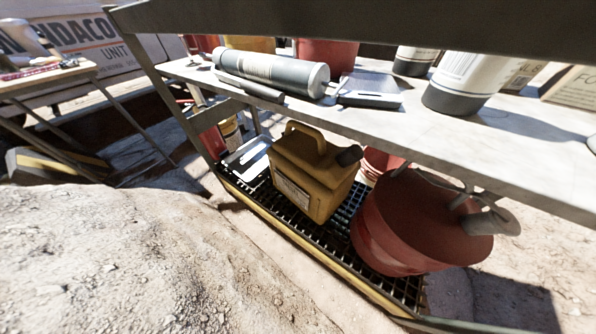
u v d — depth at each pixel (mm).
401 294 503
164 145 1550
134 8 296
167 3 229
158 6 246
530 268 596
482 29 84
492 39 84
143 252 446
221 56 353
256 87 277
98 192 597
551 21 70
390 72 370
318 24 132
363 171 957
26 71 650
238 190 849
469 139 186
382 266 489
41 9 991
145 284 366
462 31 88
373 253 483
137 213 607
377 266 512
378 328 619
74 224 420
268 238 893
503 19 77
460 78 193
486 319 594
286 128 585
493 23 80
